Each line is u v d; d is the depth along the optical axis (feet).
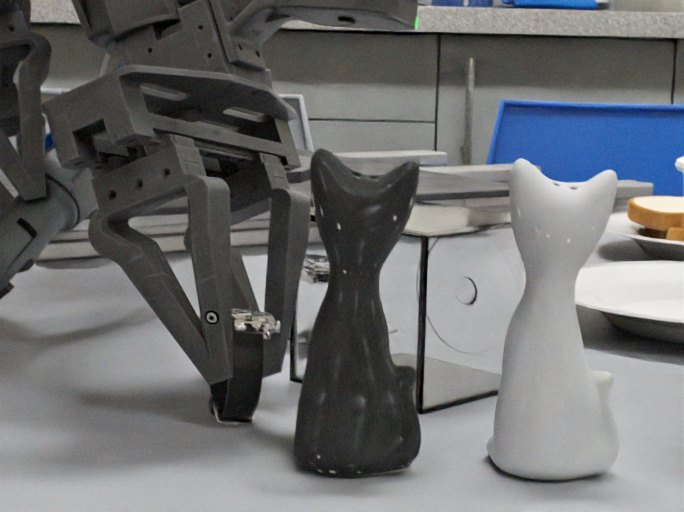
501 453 1.773
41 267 3.131
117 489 1.694
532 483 1.754
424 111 8.068
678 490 1.742
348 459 1.734
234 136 2.037
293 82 7.985
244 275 2.120
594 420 1.761
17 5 2.372
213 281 1.860
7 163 2.314
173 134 1.862
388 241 1.750
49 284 2.940
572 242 1.740
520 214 1.753
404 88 8.039
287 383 2.200
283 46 7.950
